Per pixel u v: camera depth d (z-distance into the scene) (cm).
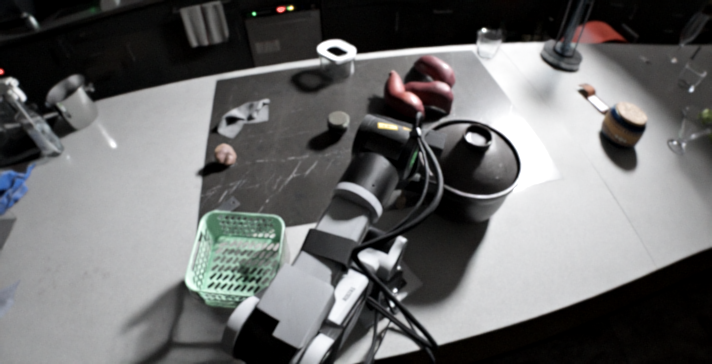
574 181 81.8
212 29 185.8
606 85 109.0
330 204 35.8
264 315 30.1
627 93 106.6
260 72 112.5
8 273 66.2
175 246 72.3
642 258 67.2
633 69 117.4
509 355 145.6
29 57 169.5
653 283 144.5
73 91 98.8
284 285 30.3
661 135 93.1
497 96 102.9
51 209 78.5
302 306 29.1
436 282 66.8
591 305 138.0
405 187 54.5
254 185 82.5
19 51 164.8
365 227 35.5
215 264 63.4
